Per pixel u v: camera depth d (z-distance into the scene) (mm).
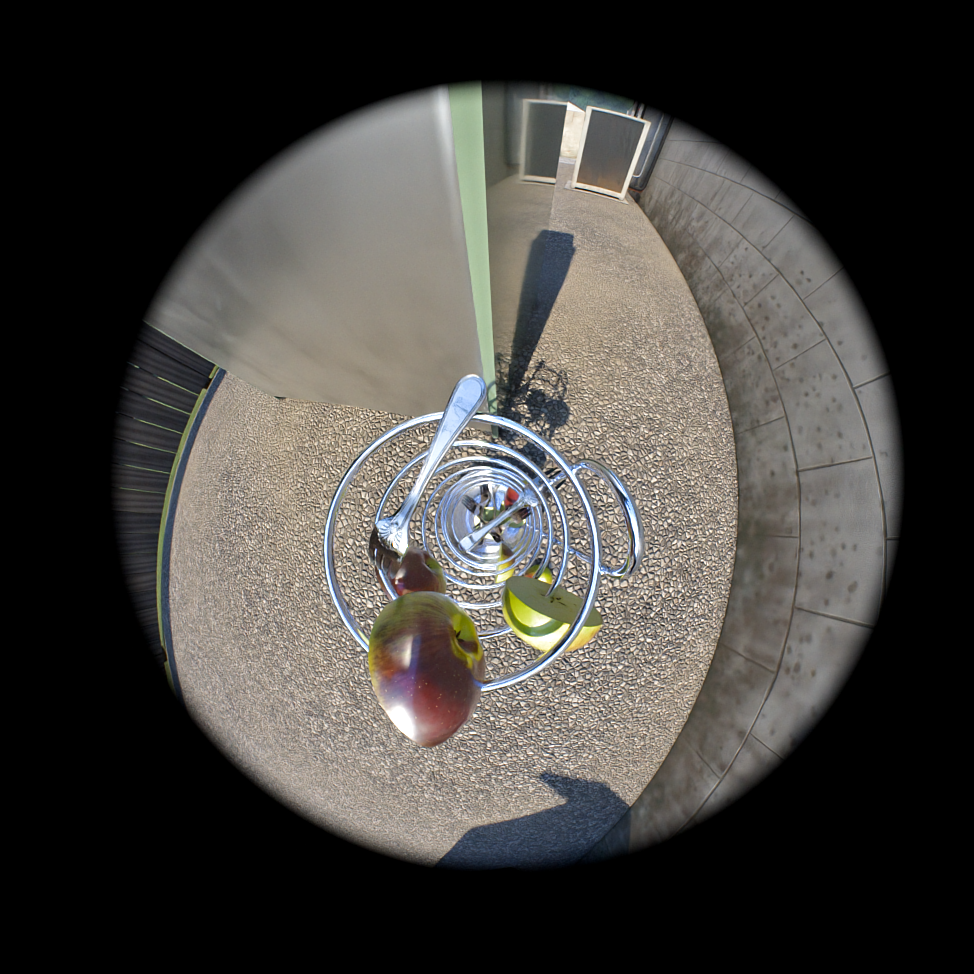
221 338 180
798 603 211
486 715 361
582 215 931
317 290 132
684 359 596
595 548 86
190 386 474
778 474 350
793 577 247
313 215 61
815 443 243
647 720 340
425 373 280
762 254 273
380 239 92
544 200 207
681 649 391
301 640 382
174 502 444
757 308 374
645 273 734
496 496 472
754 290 364
